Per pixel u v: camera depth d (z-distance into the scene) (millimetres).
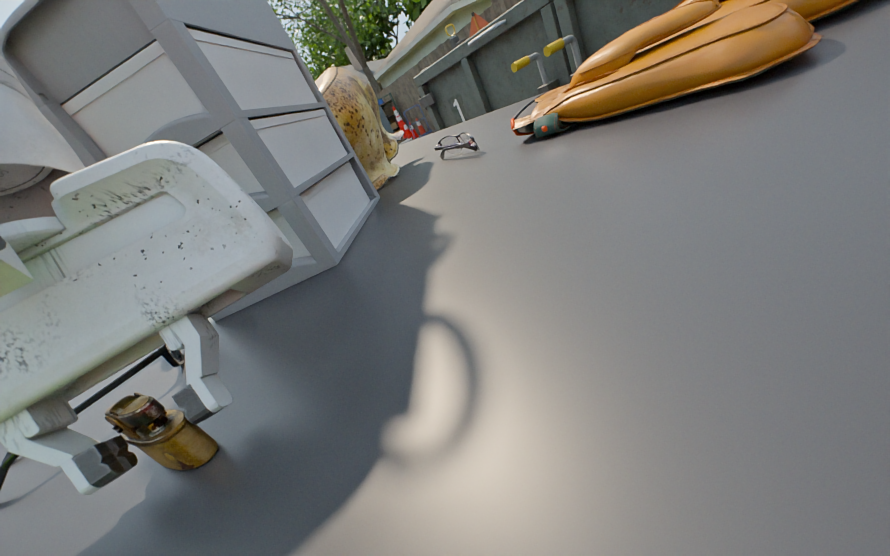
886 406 78
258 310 364
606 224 195
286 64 459
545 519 89
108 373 185
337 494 124
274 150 351
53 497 221
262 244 177
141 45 290
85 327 160
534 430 111
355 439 143
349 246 417
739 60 264
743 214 151
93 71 298
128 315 163
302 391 193
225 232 175
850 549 63
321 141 471
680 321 120
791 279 115
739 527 72
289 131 396
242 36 370
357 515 114
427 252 284
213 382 183
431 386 149
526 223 245
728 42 269
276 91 405
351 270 335
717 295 122
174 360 305
